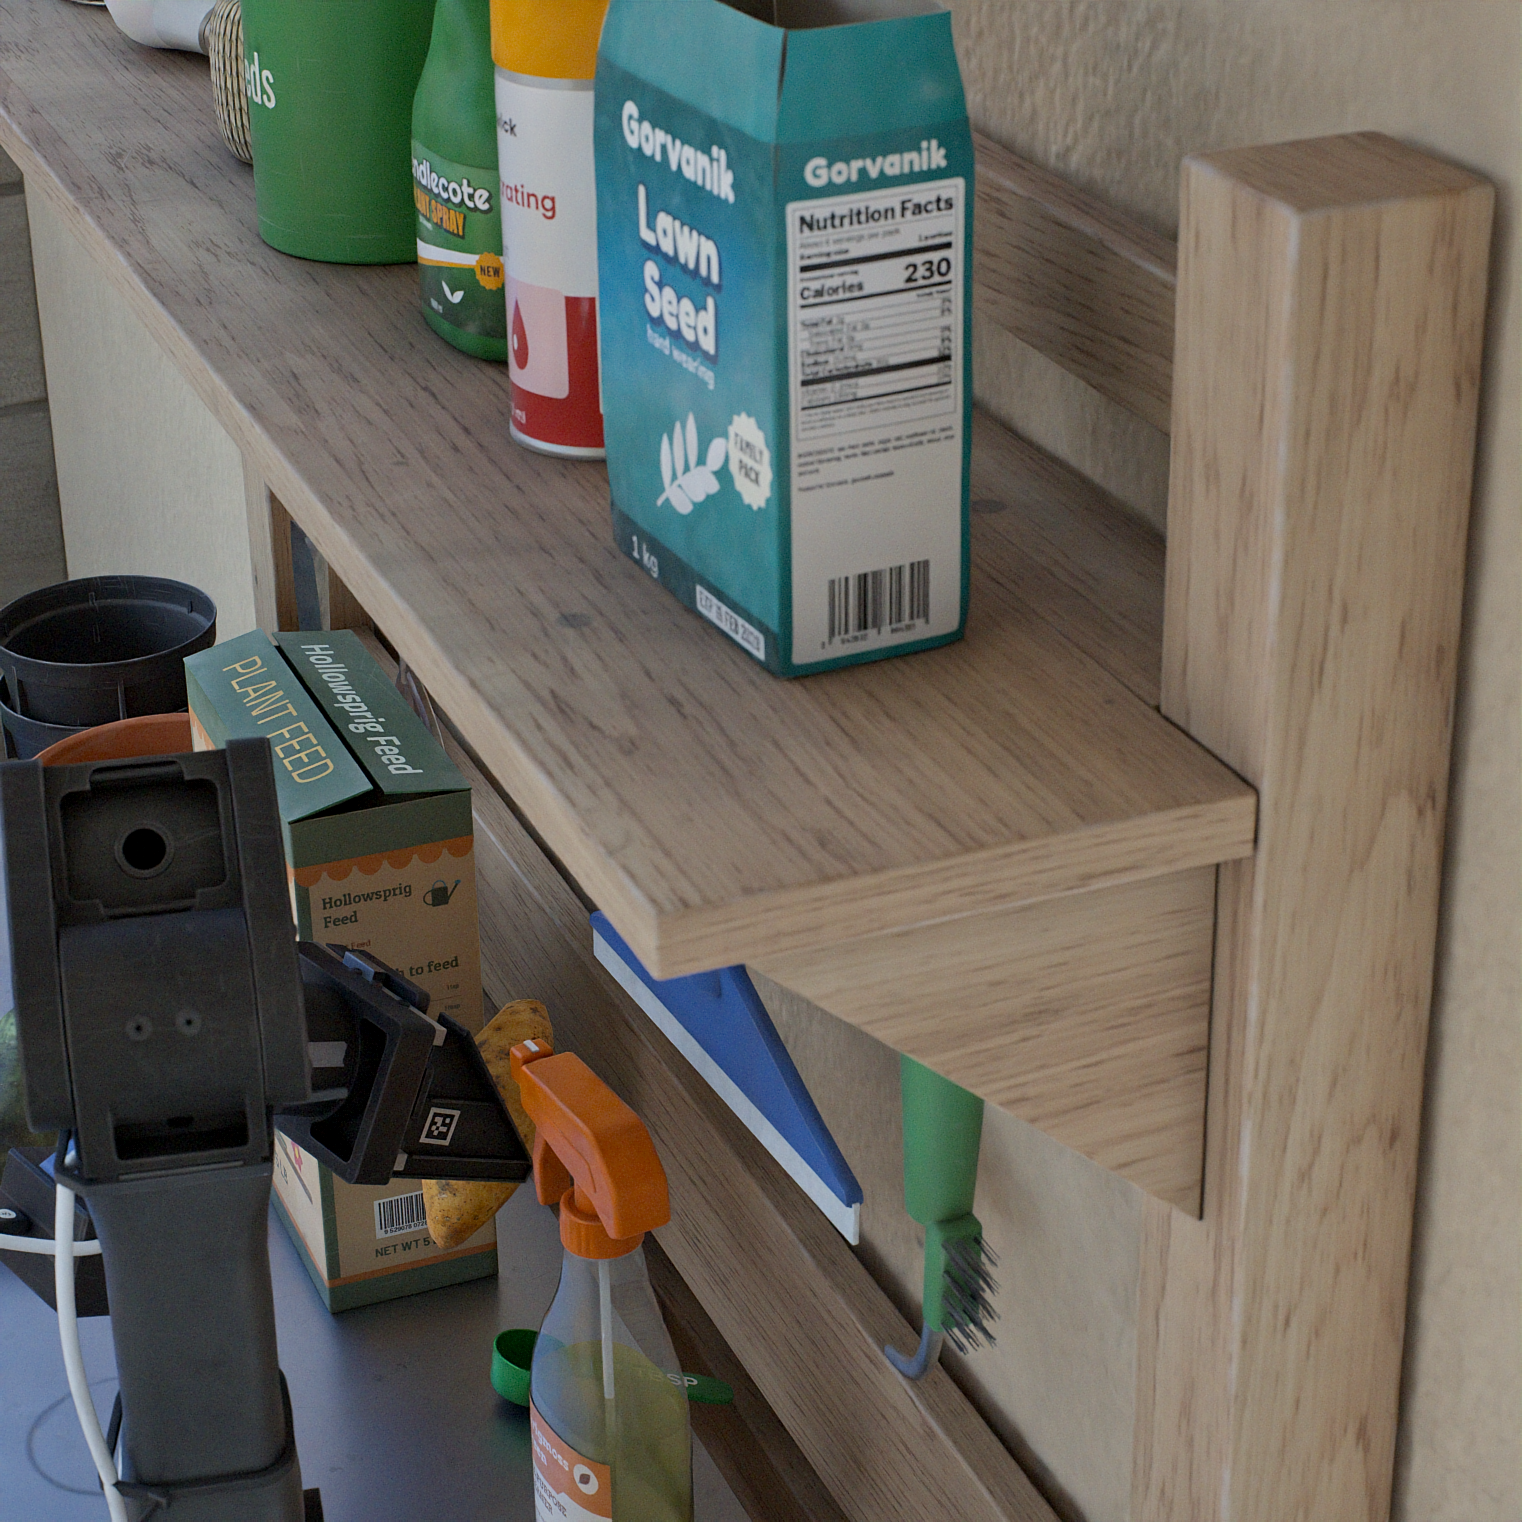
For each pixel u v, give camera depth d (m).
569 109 1.099
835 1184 1.266
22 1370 1.567
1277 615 0.895
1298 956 0.945
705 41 0.947
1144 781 0.922
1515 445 0.895
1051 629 1.016
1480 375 0.904
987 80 1.153
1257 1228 0.980
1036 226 1.073
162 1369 1.117
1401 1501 1.057
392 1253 1.602
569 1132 1.338
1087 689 0.977
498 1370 1.526
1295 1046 0.957
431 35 1.316
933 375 0.965
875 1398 1.398
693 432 1.000
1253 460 0.889
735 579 0.995
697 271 0.974
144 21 1.643
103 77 1.626
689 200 0.969
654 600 1.040
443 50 1.217
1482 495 0.914
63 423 3.052
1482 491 0.913
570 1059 1.373
